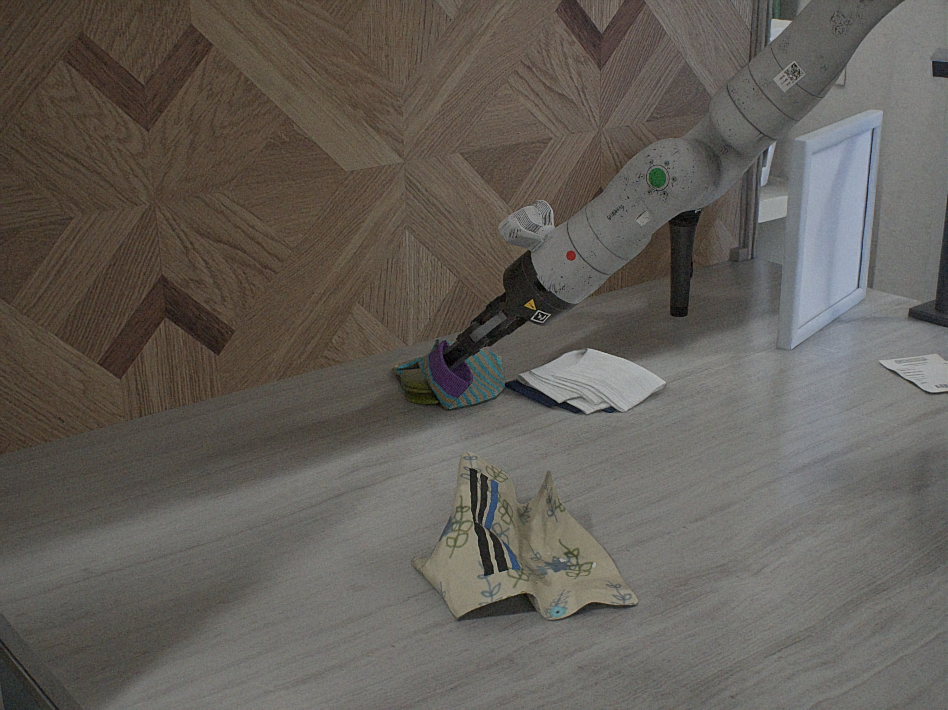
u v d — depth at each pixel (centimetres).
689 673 92.3
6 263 124.1
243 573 106.3
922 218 218.6
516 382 144.1
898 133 218.8
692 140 120.9
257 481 122.7
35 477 123.9
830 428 133.4
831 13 108.4
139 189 130.8
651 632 97.4
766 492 119.6
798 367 150.2
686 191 117.9
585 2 161.9
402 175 151.1
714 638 96.5
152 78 128.6
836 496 118.6
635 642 96.1
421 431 133.6
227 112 134.8
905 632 97.0
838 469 124.1
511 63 157.0
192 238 136.1
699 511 116.1
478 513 103.8
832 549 109.2
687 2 173.3
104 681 91.9
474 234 160.5
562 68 162.4
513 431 133.4
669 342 158.7
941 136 212.3
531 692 90.3
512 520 107.1
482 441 131.1
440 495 119.6
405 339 157.9
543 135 163.3
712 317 167.7
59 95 123.1
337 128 143.8
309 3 137.4
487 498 105.8
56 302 128.4
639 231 122.3
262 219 140.8
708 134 122.3
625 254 125.5
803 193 149.1
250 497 119.5
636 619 99.2
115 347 133.7
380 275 152.9
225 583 104.8
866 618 98.9
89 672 92.9
